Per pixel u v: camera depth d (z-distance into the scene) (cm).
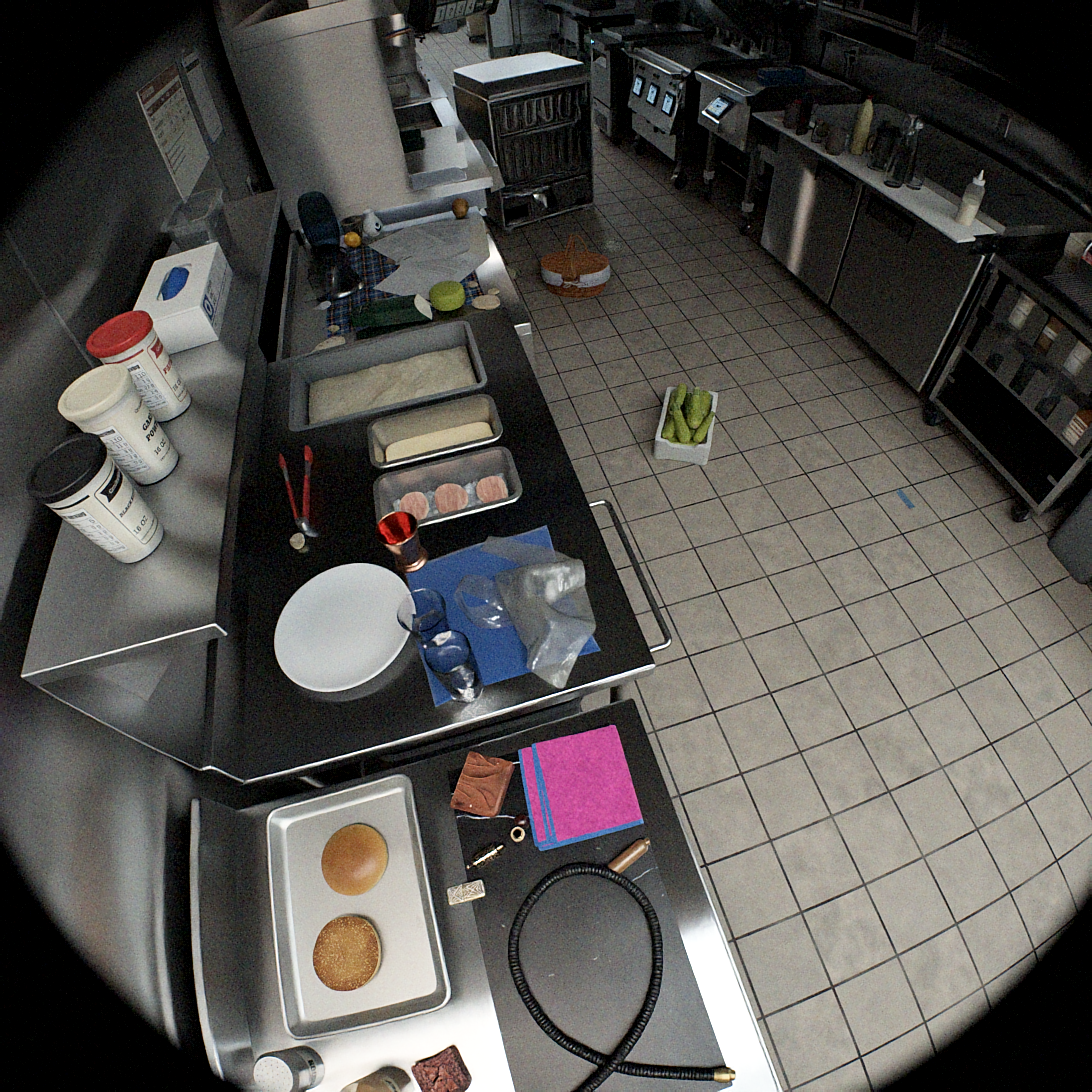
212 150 156.7
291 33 170.3
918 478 232.9
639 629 101.1
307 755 90.6
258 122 190.0
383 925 74.2
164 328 80.5
